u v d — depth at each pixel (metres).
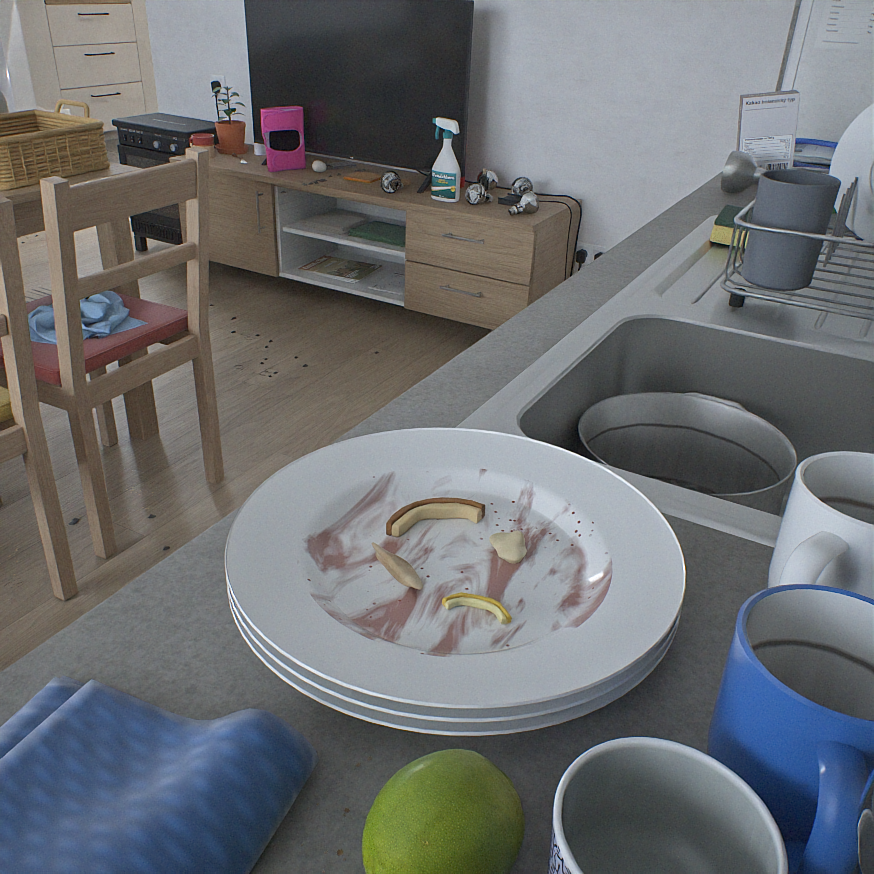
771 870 0.309
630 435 0.928
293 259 3.510
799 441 0.916
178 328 2.062
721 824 0.341
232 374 2.885
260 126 3.470
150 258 1.847
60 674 0.447
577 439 0.876
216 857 0.339
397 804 0.327
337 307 3.476
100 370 2.325
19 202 1.905
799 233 0.902
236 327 3.248
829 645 0.391
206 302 2.057
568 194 3.165
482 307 3.039
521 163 3.207
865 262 1.157
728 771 0.333
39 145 1.963
